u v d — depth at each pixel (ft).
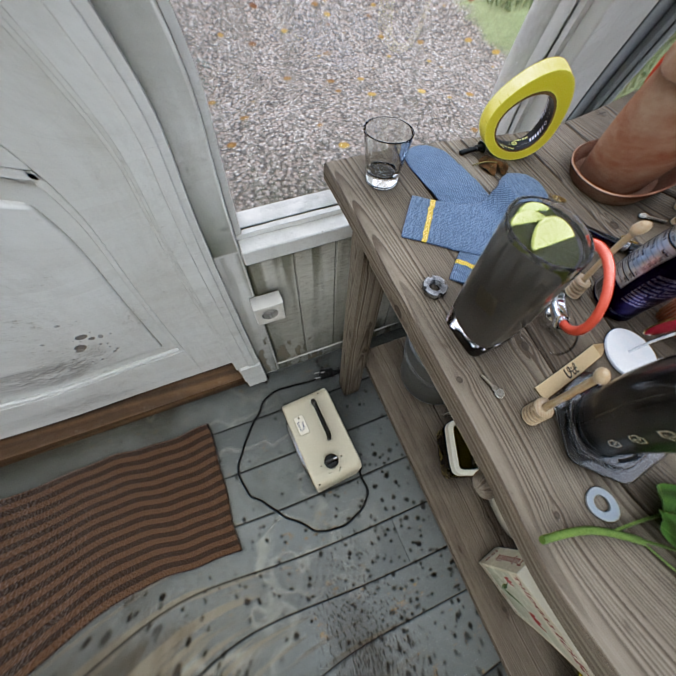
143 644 2.798
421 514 3.349
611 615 0.836
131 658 2.780
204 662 2.751
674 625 0.851
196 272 2.106
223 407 3.721
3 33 1.271
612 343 1.159
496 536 2.629
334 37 7.785
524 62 2.242
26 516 3.143
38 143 1.433
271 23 7.813
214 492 3.315
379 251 1.304
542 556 0.868
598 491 0.941
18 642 2.858
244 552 3.111
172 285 2.427
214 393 3.763
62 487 3.219
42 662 2.793
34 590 2.947
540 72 1.301
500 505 0.993
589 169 1.527
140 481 3.304
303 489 3.402
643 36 2.030
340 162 1.520
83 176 1.541
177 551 3.042
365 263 1.806
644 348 1.162
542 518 0.912
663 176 1.565
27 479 3.283
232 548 3.090
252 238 2.232
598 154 1.476
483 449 1.004
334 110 6.290
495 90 2.432
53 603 2.908
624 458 0.942
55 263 1.871
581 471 0.974
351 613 2.916
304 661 2.757
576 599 0.837
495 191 1.385
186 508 3.233
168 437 3.546
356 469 2.936
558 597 0.844
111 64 1.131
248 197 5.108
